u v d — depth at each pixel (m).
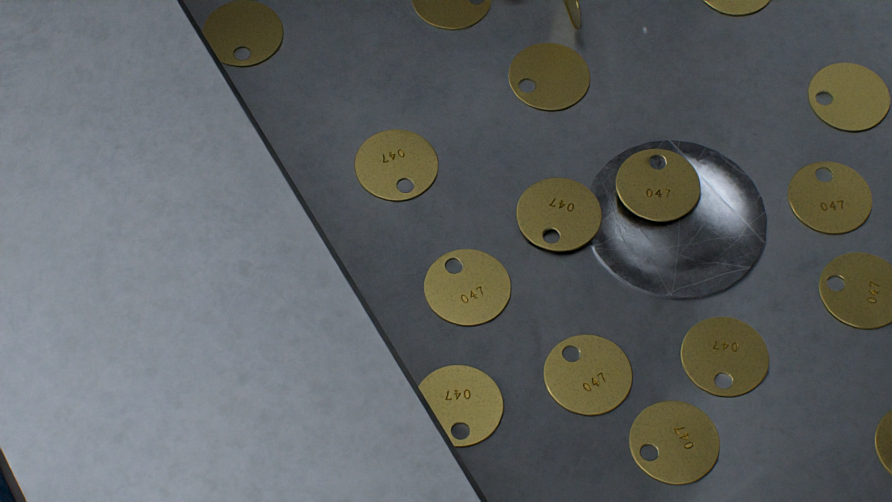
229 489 0.466
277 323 0.489
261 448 0.471
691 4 0.766
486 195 0.720
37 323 0.487
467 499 0.466
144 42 0.531
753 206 0.717
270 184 0.509
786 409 0.679
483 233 0.712
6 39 0.530
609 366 0.685
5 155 0.512
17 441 0.471
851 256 0.709
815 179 0.725
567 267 0.706
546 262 0.706
